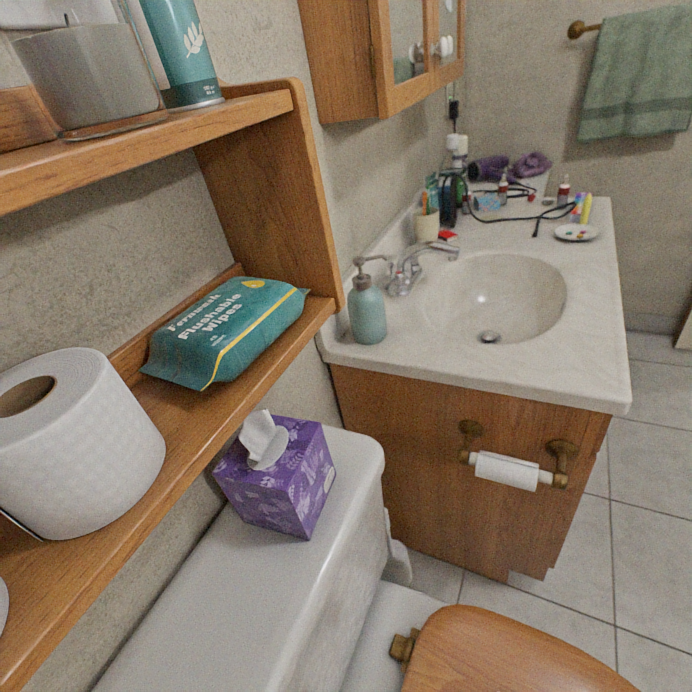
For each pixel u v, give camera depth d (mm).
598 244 983
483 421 759
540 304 988
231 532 567
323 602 501
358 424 950
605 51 1294
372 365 778
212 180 490
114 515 299
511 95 1543
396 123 1023
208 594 503
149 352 429
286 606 477
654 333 1865
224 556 540
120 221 408
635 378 1667
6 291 330
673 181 1495
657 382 1631
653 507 1240
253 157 444
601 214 1117
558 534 882
